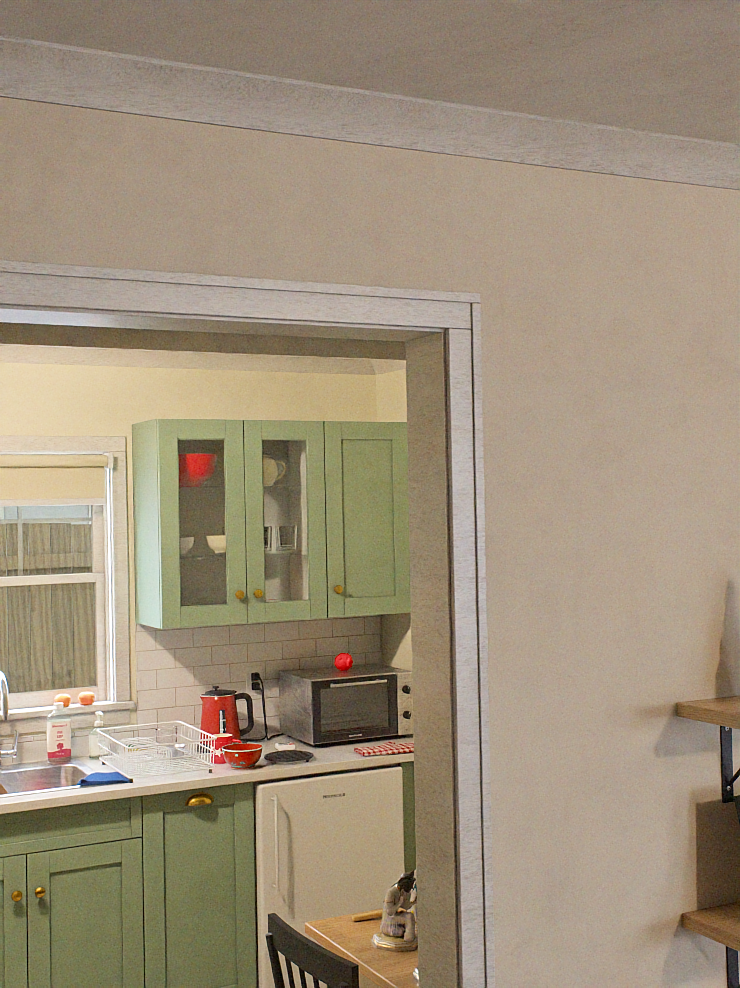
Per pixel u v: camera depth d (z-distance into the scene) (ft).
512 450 6.689
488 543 6.612
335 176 6.240
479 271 6.613
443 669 6.543
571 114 6.553
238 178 6.007
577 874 6.834
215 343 11.292
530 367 6.750
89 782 13.795
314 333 6.463
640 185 7.106
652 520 7.109
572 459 6.865
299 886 14.579
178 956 14.067
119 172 5.745
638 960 7.010
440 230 6.509
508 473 6.675
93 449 15.614
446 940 6.558
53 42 5.417
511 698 6.661
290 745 15.629
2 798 13.342
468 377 6.526
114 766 14.460
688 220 7.260
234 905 14.375
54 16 5.136
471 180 6.599
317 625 16.988
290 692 16.238
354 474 16.123
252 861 14.454
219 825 14.308
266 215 6.069
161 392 16.079
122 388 15.850
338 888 14.804
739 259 7.432
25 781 14.785
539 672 6.744
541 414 6.777
